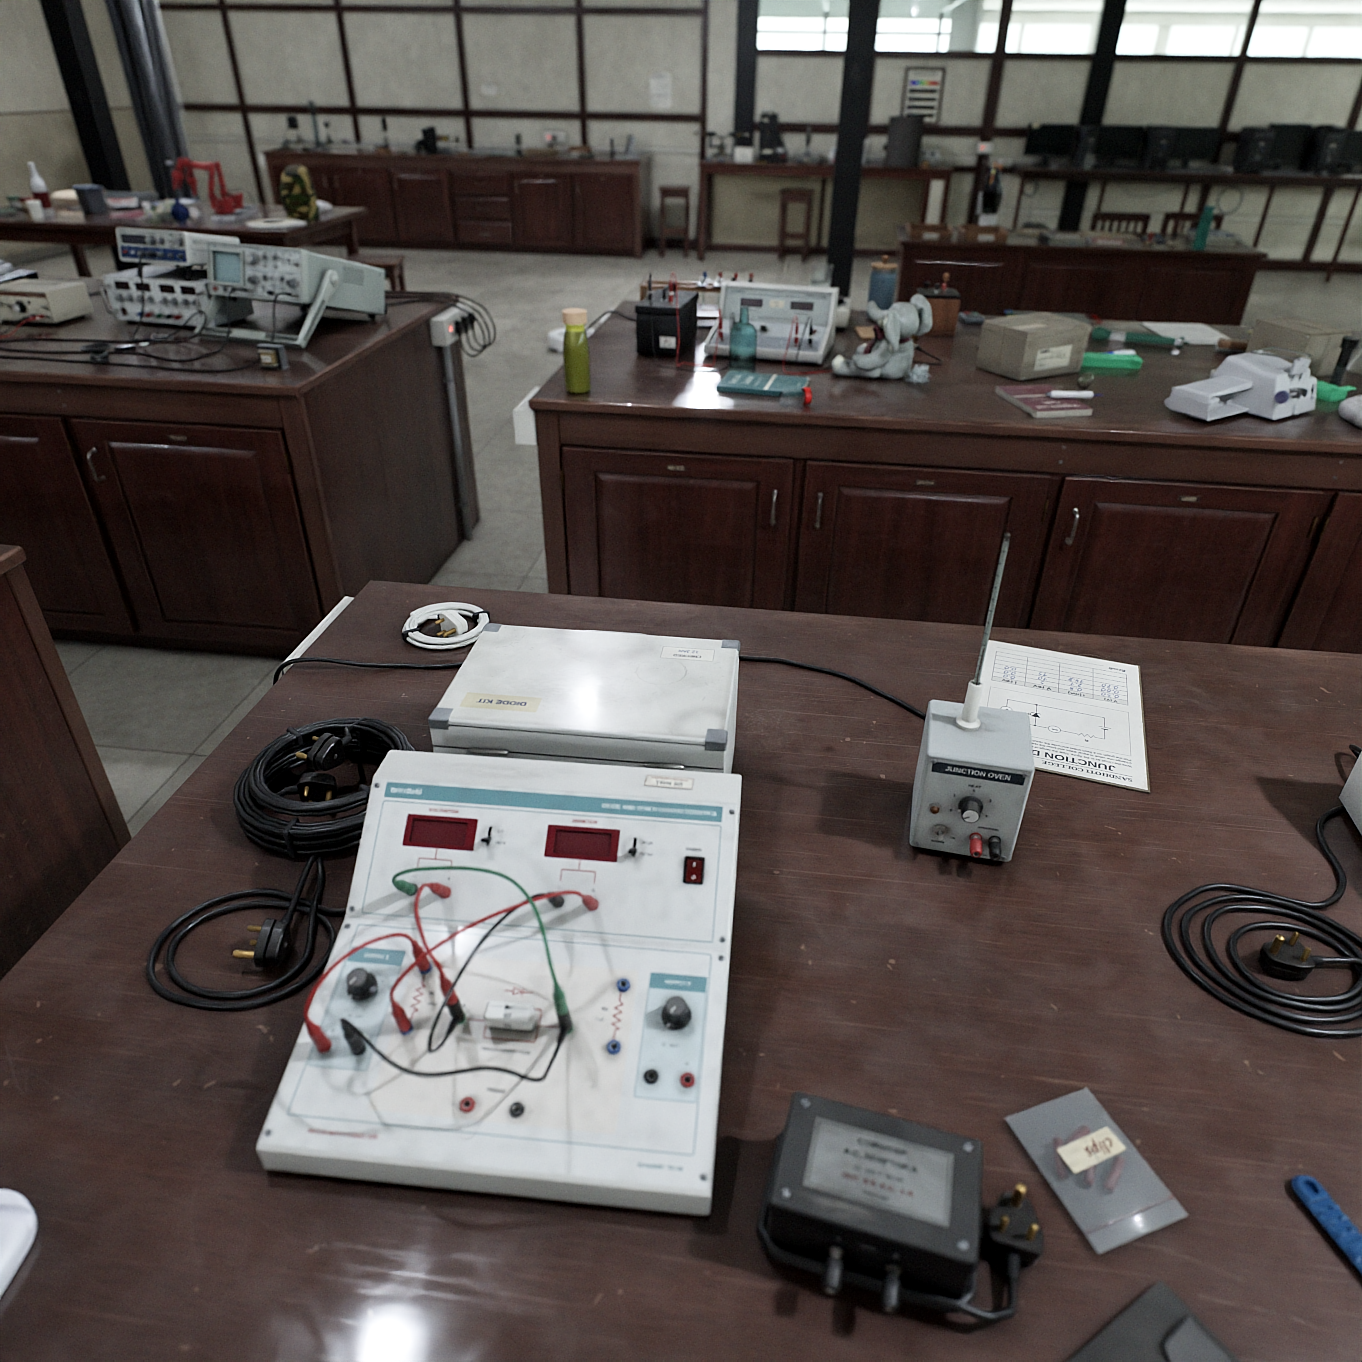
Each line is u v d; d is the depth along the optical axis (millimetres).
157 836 1028
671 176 9746
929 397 2464
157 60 8037
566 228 9468
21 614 1666
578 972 793
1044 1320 640
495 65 9426
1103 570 2452
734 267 9202
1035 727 1218
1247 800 1105
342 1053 748
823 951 907
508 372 5927
